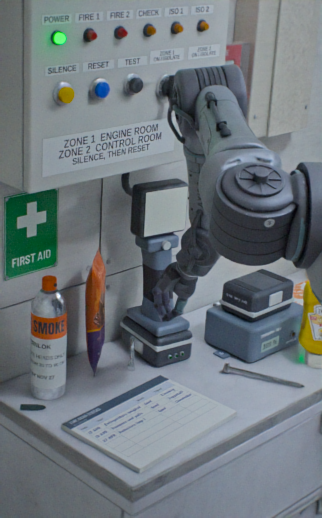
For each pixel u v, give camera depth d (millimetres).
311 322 1534
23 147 1218
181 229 1526
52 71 1191
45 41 1170
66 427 1339
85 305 1457
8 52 1190
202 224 1273
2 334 1442
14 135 1220
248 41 1589
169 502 1256
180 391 1452
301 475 1494
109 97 1274
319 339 1544
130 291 1621
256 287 1573
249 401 1451
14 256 1408
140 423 1359
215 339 1606
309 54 1692
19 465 1374
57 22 1174
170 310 1426
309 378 1530
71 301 1526
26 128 1198
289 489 1479
